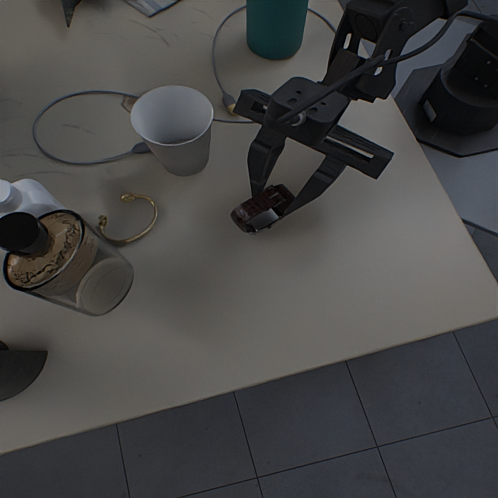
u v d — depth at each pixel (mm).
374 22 338
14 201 368
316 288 460
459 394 1114
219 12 597
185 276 465
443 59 782
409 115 730
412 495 1035
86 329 446
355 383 1124
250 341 441
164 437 1081
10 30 587
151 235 482
